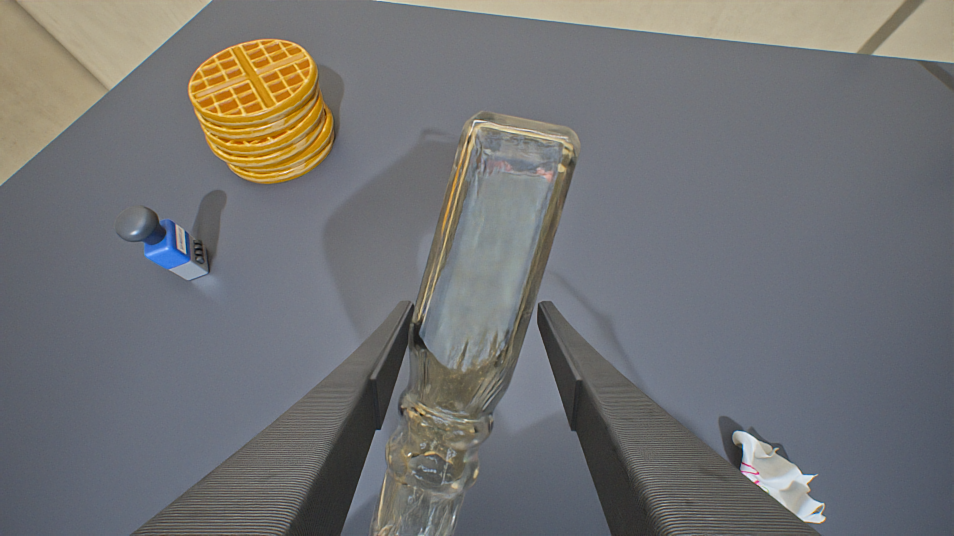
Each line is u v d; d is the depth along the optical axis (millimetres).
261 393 407
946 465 352
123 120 636
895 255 459
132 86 681
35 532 354
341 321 444
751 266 459
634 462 52
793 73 630
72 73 1491
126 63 1421
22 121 1392
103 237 518
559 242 486
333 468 55
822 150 545
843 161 534
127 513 358
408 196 534
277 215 526
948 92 593
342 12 779
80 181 571
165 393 411
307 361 422
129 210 403
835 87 609
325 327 441
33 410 408
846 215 490
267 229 514
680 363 406
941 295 432
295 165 540
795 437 368
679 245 477
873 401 381
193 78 503
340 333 437
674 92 619
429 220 512
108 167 583
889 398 382
